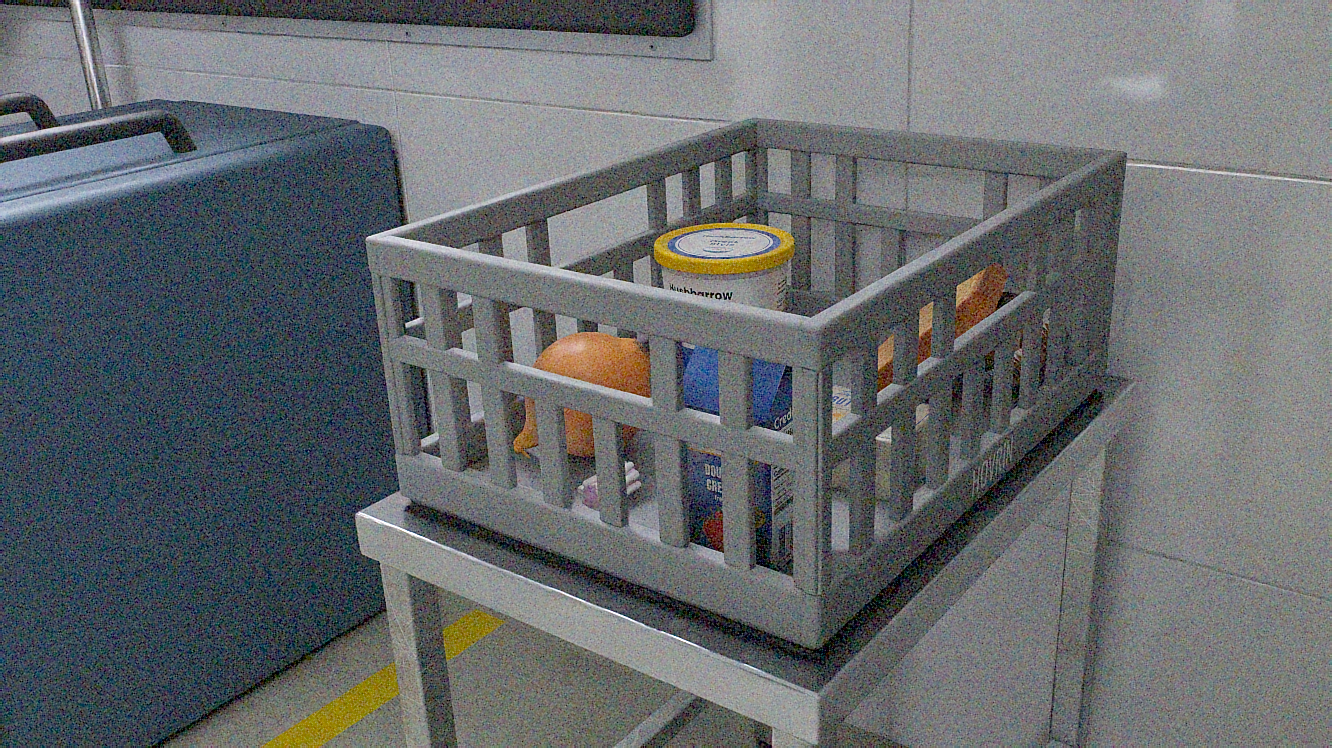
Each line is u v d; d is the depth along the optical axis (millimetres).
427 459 746
